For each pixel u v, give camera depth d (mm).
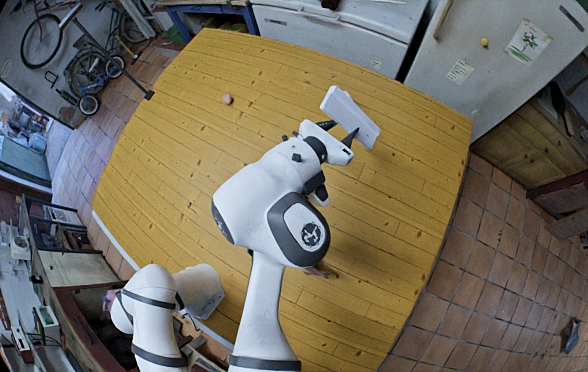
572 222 1089
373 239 716
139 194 764
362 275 687
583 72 576
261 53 926
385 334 632
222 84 885
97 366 395
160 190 767
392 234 719
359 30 876
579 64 567
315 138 372
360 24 836
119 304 305
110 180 784
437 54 790
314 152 338
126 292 314
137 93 1798
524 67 557
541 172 1142
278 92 862
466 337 1200
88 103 1608
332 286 680
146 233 723
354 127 462
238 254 708
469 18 546
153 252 704
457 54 728
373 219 732
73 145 1694
